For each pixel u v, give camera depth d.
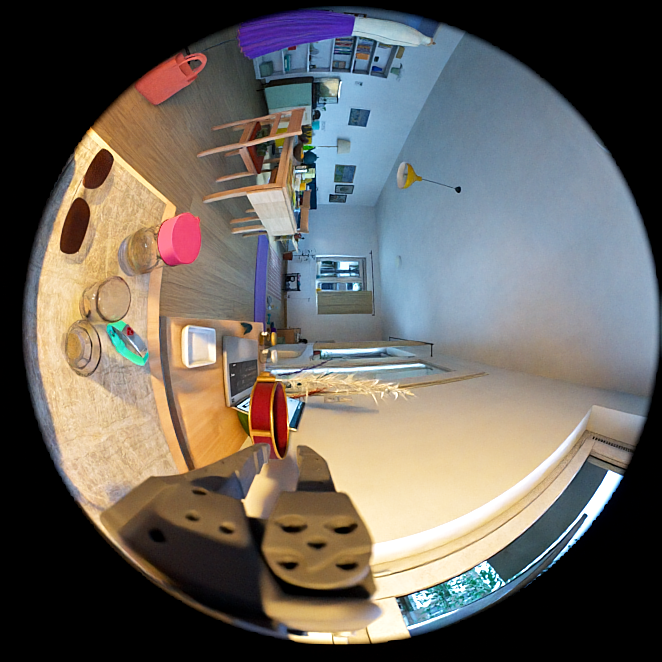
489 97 0.569
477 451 0.467
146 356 0.157
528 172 0.759
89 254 0.077
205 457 0.338
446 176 1.938
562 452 0.289
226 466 0.058
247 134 0.958
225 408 0.503
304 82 1.211
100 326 0.110
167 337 0.285
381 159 3.425
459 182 1.729
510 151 0.824
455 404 0.887
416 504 0.318
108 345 0.123
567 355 0.739
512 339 1.337
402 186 1.858
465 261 1.960
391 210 4.172
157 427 0.192
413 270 3.394
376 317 5.529
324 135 2.705
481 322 1.773
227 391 0.513
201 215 1.224
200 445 0.334
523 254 1.123
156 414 0.199
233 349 0.578
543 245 0.887
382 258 5.195
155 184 0.600
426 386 1.250
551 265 0.850
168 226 0.138
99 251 0.094
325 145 3.002
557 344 0.843
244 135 0.956
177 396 0.296
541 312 1.005
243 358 0.659
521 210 1.011
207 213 1.309
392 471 0.465
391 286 4.622
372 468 0.490
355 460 0.537
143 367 0.190
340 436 0.696
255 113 1.522
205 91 0.465
